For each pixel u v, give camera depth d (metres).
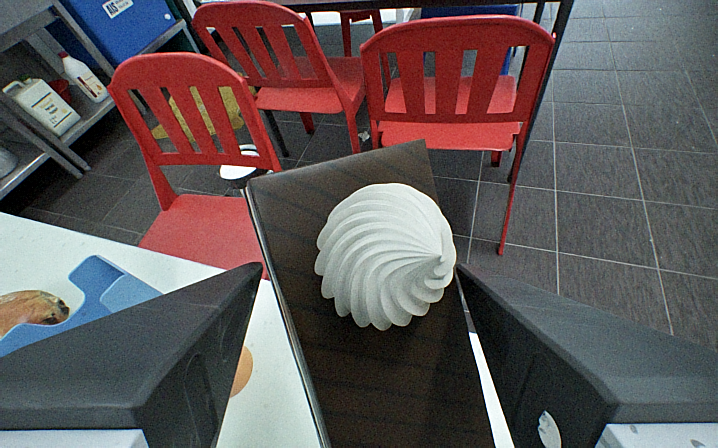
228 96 2.151
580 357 0.050
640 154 1.341
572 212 1.233
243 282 0.082
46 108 1.739
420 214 0.069
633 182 1.268
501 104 1.008
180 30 2.389
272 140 1.806
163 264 0.453
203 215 0.936
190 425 0.054
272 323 0.375
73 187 1.851
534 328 0.060
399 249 0.063
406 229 0.065
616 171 1.311
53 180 1.925
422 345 0.094
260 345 0.362
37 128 1.659
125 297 0.355
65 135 1.817
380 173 0.088
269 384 0.336
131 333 0.055
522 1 0.855
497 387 0.074
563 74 1.730
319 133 1.774
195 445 0.055
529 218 1.249
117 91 0.776
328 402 0.084
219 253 0.846
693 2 1.929
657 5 1.974
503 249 1.190
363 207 0.070
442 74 0.692
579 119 1.515
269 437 0.308
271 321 0.376
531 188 1.330
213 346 0.063
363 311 0.071
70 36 1.949
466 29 0.591
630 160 1.332
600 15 2.011
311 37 0.859
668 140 1.360
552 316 0.065
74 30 1.743
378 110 0.844
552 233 1.196
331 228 0.073
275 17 0.828
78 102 2.038
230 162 0.862
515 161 0.949
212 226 0.906
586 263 1.109
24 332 0.336
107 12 1.894
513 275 1.126
